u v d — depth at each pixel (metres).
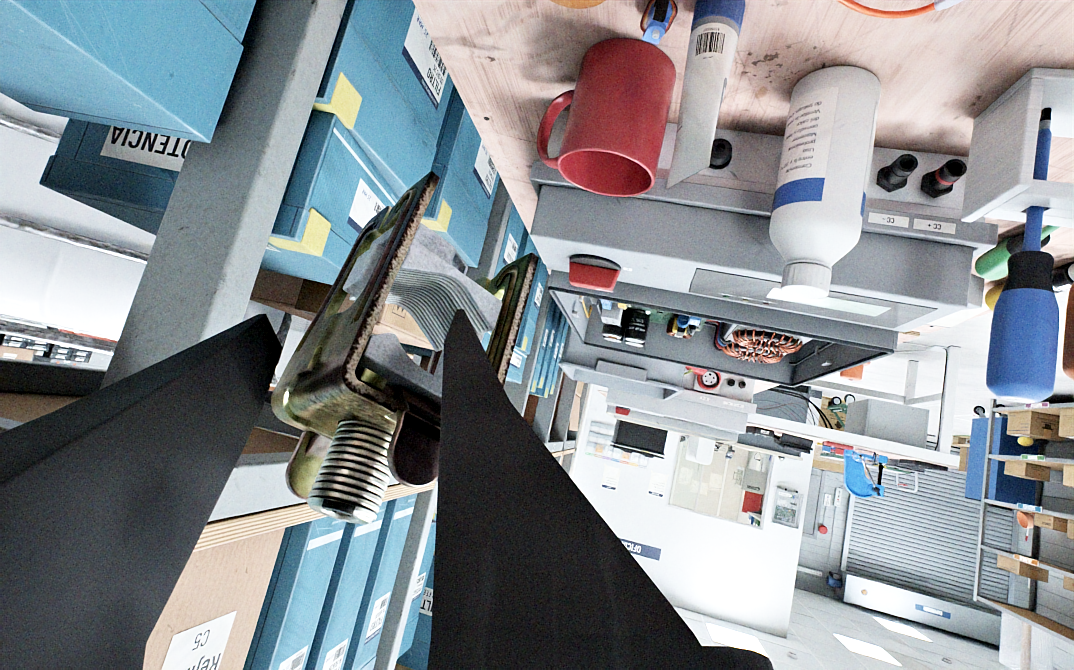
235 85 0.374
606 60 0.425
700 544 6.818
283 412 0.116
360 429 0.111
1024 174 0.354
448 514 0.058
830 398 7.317
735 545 6.756
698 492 6.975
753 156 0.504
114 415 0.077
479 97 0.557
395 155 0.541
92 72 0.283
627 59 0.420
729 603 6.639
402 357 0.110
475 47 0.479
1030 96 0.364
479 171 0.777
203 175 0.363
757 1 0.363
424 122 0.587
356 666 0.696
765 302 0.555
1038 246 0.370
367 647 0.719
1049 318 0.350
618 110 0.413
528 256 0.142
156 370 0.090
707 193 0.494
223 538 0.393
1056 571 4.036
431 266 0.123
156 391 0.084
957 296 0.450
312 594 0.553
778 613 6.539
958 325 3.321
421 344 0.766
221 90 0.345
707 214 0.499
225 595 0.444
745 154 0.505
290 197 0.430
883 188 0.475
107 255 1.298
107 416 0.077
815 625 7.386
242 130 0.366
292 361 0.121
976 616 8.679
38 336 1.207
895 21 0.355
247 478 0.407
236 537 0.406
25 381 0.721
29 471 0.067
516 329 0.130
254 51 0.377
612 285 0.550
